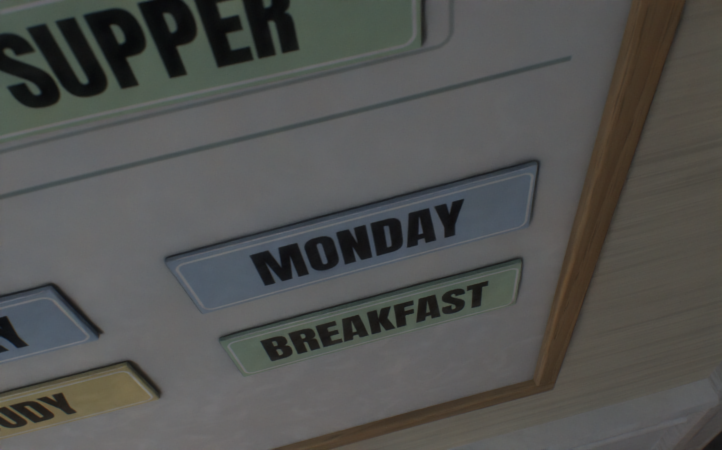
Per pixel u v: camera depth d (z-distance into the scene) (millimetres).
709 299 555
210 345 398
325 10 224
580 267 410
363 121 276
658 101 330
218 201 295
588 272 418
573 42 268
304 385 476
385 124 280
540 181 340
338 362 458
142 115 247
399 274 382
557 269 422
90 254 304
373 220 326
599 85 292
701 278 516
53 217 279
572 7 253
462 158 310
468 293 411
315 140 278
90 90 228
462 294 411
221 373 430
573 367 611
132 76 227
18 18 201
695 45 303
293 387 474
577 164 335
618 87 287
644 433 821
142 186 277
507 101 286
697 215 433
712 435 942
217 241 318
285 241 323
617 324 552
